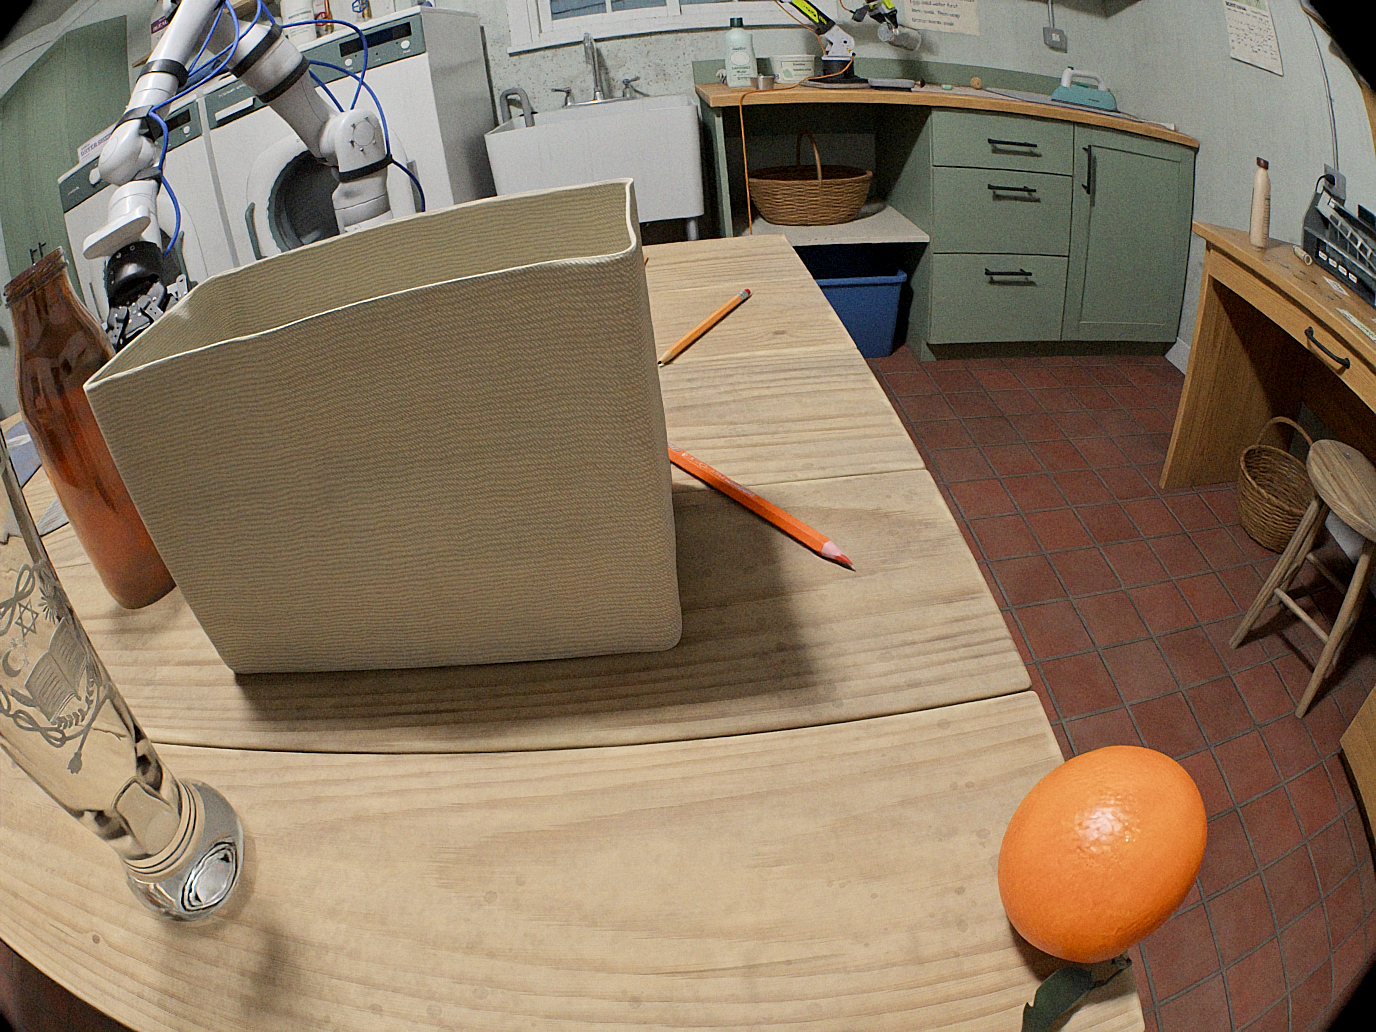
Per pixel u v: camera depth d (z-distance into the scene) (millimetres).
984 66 2105
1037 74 2081
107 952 165
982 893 183
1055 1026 142
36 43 1293
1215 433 1544
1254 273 1070
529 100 2209
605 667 275
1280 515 1305
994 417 2001
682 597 301
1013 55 2060
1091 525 1582
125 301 575
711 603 296
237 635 268
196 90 1523
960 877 189
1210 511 1559
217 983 167
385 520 235
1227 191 1608
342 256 286
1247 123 1348
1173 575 1407
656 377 317
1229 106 1403
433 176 1657
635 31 2041
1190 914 799
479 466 226
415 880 206
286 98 822
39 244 1729
